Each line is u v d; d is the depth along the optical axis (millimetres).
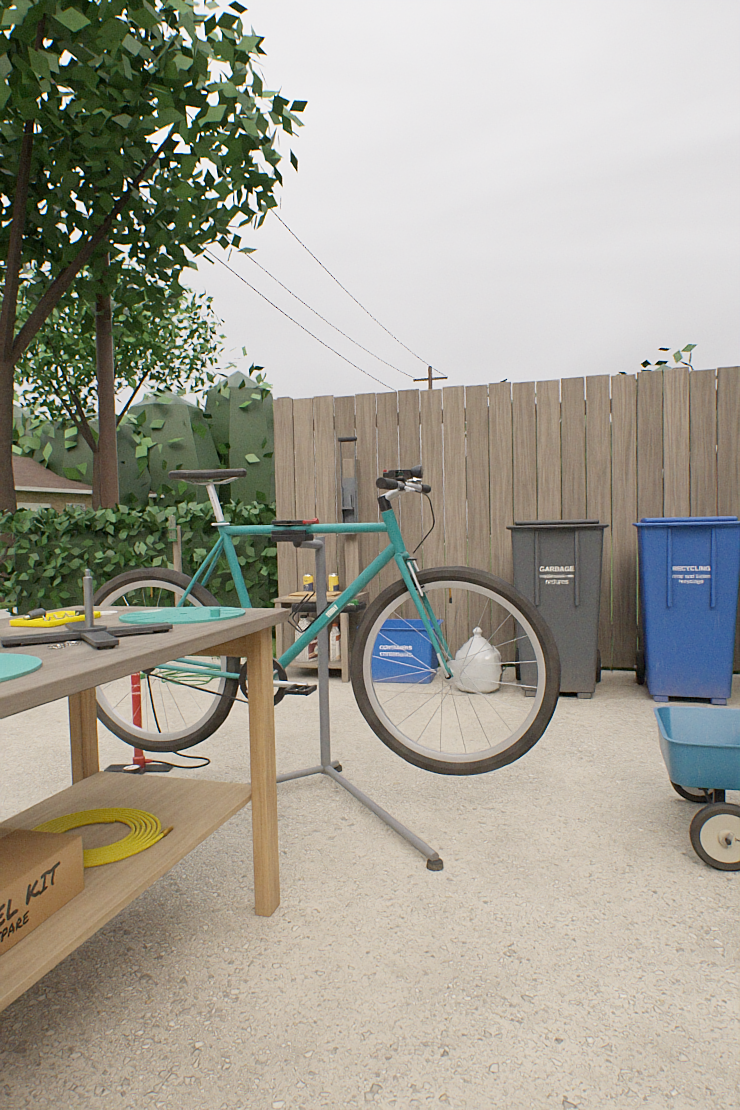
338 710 3689
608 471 4365
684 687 3650
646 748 2963
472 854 2053
